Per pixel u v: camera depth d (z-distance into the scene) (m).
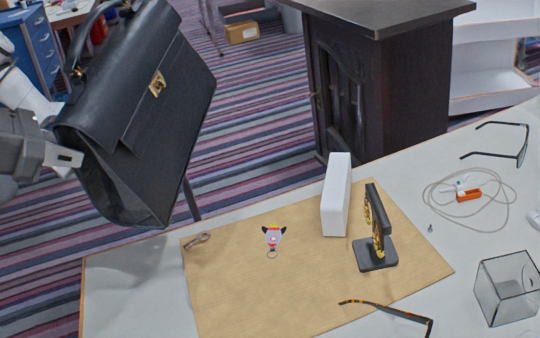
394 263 0.654
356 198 0.817
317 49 1.809
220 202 1.898
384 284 0.626
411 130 1.691
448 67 1.693
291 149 2.278
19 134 0.370
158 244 0.714
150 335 0.538
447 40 1.629
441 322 0.559
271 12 4.510
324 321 0.568
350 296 0.609
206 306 0.590
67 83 2.546
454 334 0.538
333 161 0.805
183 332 0.548
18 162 0.365
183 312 0.581
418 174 0.881
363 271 0.647
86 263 0.659
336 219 0.696
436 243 0.703
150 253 0.692
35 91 0.682
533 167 0.871
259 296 0.611
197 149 2.309
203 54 3.690
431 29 1.549
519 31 2.250
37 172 0.372
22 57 1.930
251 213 0.793
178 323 0.562
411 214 0.773
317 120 2.056
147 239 0.724
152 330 0.546
